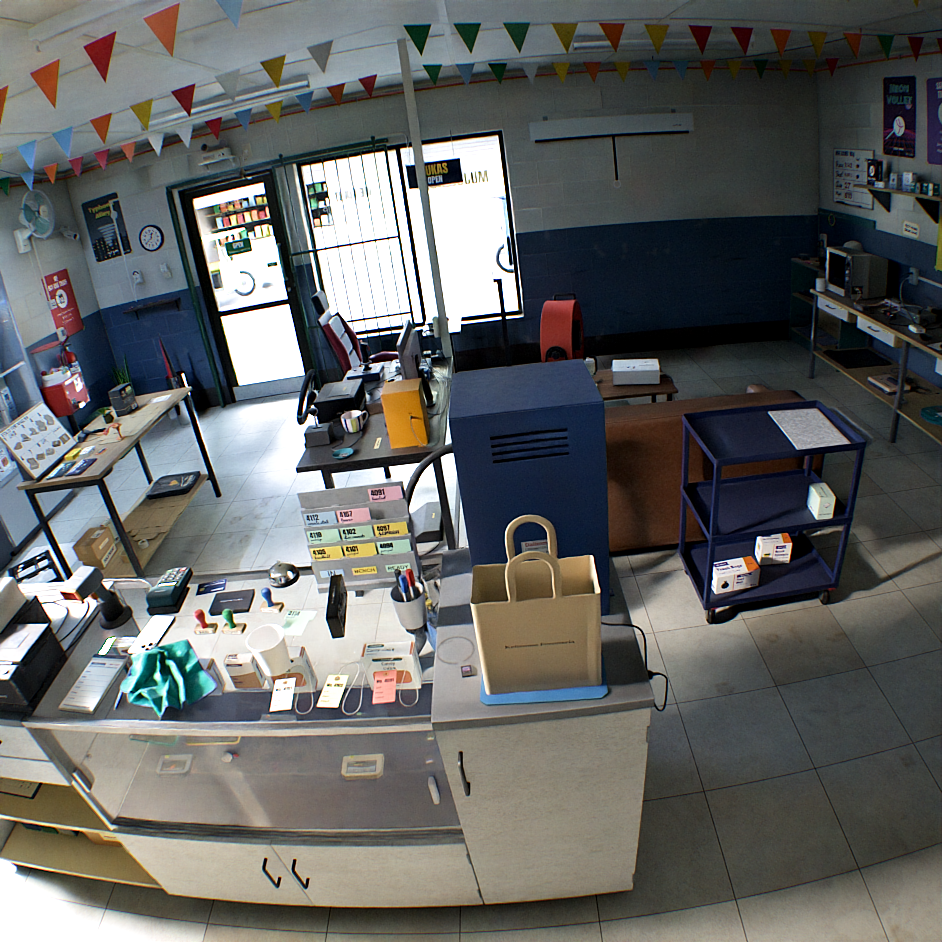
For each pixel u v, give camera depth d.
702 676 2.295
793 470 2.648
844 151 4.367
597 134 4.744
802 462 2.698
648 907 1.531
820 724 1.980
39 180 4.456
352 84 4.232
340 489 1.474
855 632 2.331
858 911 1.358
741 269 5.351
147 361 5.725
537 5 2.521
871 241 4.325
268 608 1.488
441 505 2.791
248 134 4.774
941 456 3.418
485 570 1.182
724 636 2.464
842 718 1.978
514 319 5.598
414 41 2.474
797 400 2.567
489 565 1.176
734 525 2.399
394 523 1.485
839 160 4.479
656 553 3.034
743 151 4.844
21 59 1.616
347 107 4.702
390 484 1.468
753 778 1.851
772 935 1.371
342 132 4.802
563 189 5.050
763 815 1.721
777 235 5.186
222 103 3.821
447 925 1.564
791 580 2.538
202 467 4.679
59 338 4.800
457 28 2.450
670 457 2.668
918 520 2.903
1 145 2.822
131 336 5.598
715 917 1.461
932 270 3.629
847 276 4.035
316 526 1.496
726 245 5.249
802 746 1.917
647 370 3.804
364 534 1.499
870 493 3.197
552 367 1.301
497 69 3.621
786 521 2.366
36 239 4.470
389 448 2.722
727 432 2.387
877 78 3.655
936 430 3.237
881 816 1.603
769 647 2.361
